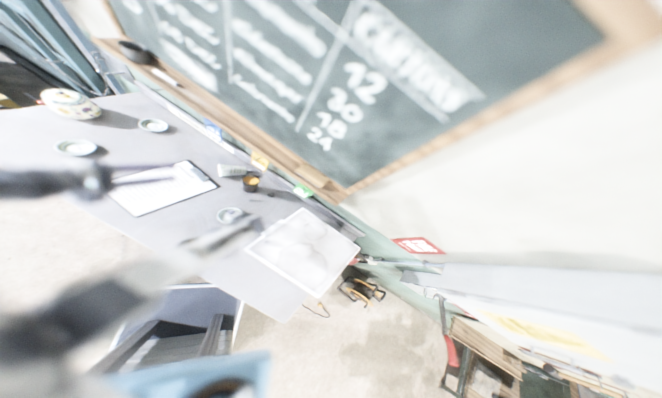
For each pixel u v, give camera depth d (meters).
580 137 0.298
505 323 0.652
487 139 0.365
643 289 0.406
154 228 0.692
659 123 0.250
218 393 0.319
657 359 0.399
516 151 0.357
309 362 1.379
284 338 1.380
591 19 0.204
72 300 0.193
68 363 0.158
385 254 1.132
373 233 0.973
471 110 0.323
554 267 0.550
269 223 0.879
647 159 0.282
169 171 0.794
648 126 0.256
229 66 0.508
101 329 0.192
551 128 0.306
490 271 0.662
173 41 0.534
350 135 0.497
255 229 0.479
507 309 0.556
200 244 0.316
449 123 0.356
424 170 0.496
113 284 0.221
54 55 0.963
